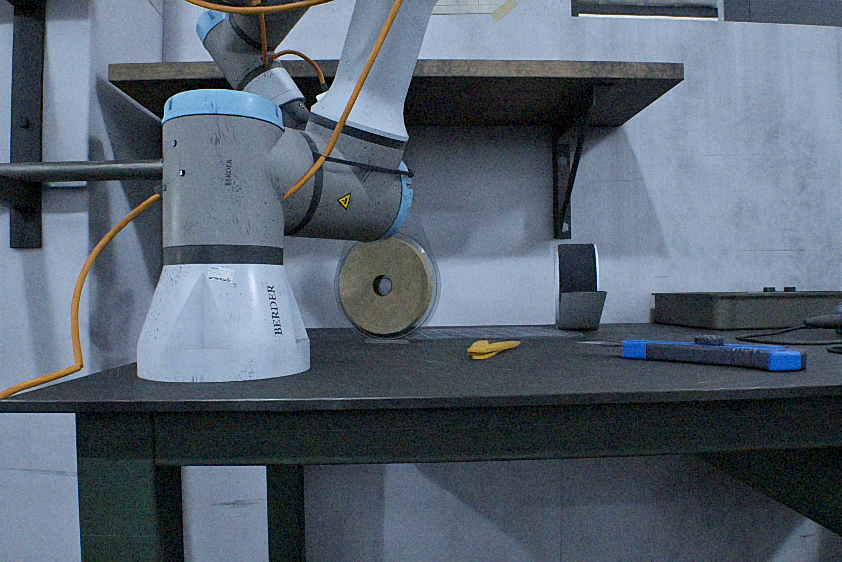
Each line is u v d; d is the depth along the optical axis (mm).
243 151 425
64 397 342
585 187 1023
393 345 656
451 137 1015
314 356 555
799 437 380
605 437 376
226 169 420
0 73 744
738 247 1032
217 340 408
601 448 376
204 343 414
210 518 999
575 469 1021
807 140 1037
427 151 1014
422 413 372
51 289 746
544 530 1019
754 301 798
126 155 861
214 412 367
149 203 460
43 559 744
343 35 1009
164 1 999
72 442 746
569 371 433
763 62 1035
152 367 408
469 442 373
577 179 1022
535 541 1018
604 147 1024
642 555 1025
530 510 1018
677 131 1029
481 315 1016
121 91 843
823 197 1038
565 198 949
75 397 343
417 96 853
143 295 919
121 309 842
